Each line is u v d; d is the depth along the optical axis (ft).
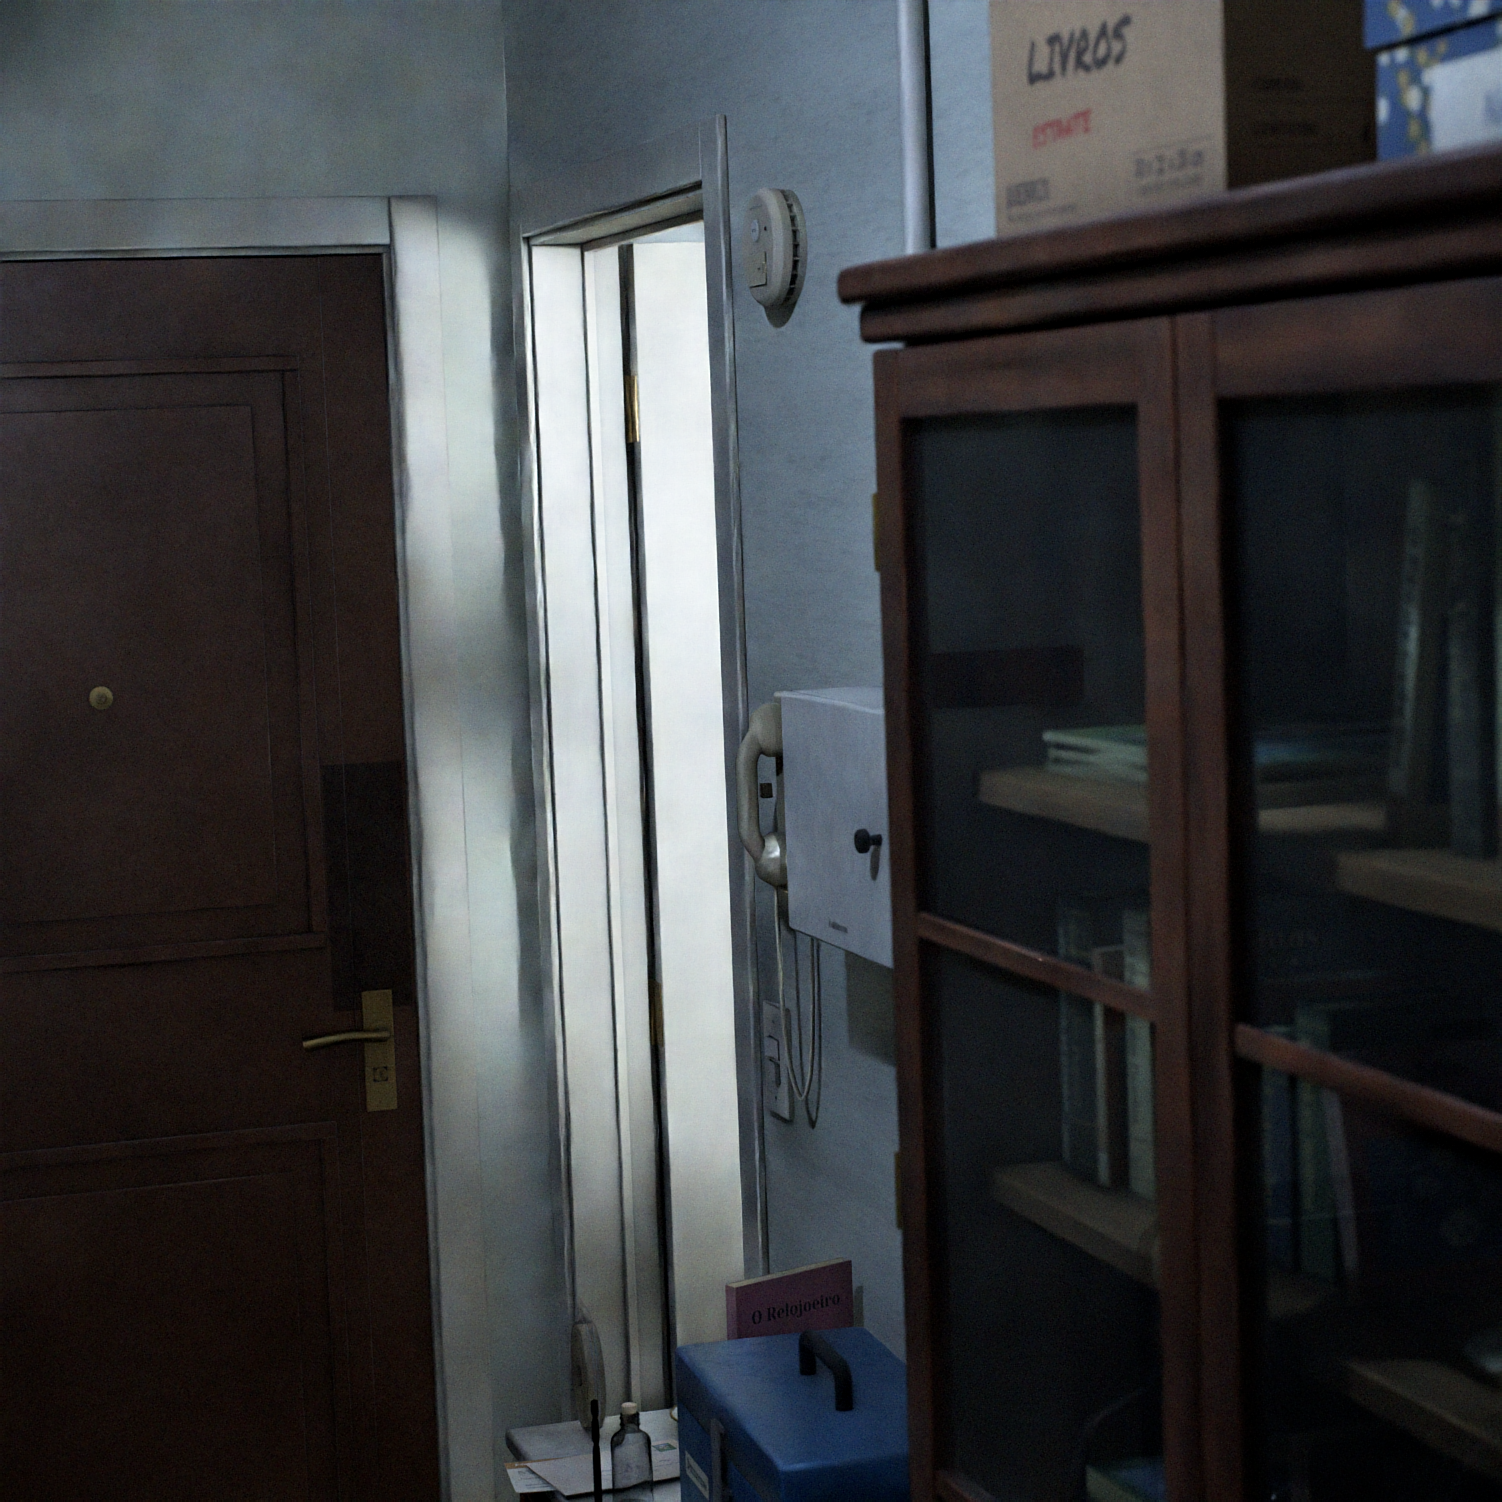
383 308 14.405
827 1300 10.599
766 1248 11.729
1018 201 6.416
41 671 14.013
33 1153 14.156
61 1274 14.242
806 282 10.649
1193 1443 5.559
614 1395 14.701
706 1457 9.814
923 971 6.749
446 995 14.651
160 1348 14.400
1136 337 5.494
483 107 14.425
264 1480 14.589
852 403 10.293
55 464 13.963
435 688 14.525
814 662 10.820
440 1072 14.670
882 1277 10.556
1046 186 6.289
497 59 14.427
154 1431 14.421
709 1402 9.716
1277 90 5.624
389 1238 14.699
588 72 13.084
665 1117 14.572
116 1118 14.284
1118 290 5.505
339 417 14.340
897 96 9.731
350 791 14.485
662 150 12.008
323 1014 14.527
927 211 9.446
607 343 14.309
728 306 11.410
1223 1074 5.352
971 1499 6.648
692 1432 9.983
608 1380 14.687
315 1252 14.601
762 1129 11.690
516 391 14.571
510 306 14.532
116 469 14.042
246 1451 14.554
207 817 14.279
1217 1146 5.391
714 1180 14.623
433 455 14.440
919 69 9.396
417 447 14.415
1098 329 5.647
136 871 14.204
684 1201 14.587
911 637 6.683
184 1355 14.435
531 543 14.356
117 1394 14.358
